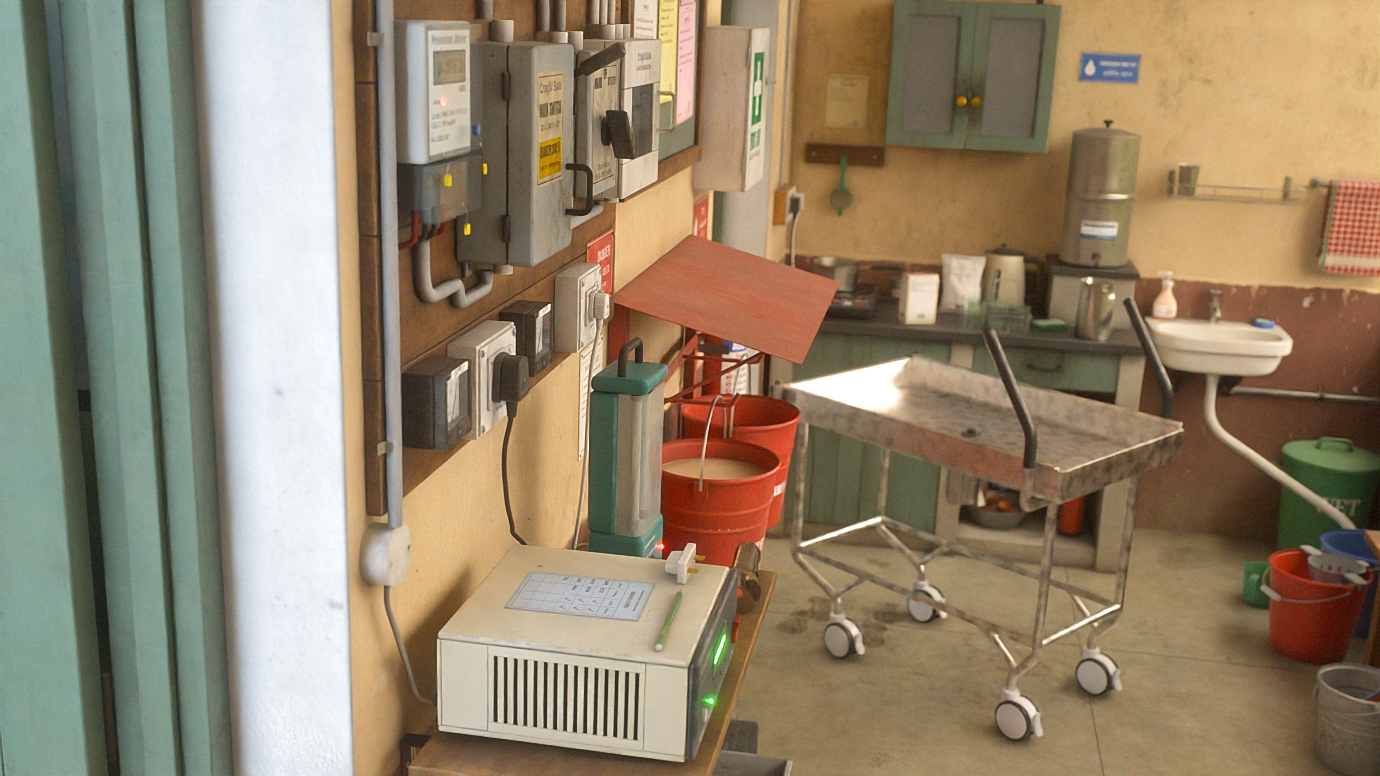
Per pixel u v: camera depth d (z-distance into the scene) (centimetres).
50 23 145.4
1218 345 463.2
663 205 287.7
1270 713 381.2
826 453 480.8
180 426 138.7
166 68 129.4
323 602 146.1
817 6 490.8
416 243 147.8
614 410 195.9
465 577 182.0
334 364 138.9
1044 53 457.5
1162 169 483.8
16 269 132.9
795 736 358.8
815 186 506.8
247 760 152.9
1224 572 477.9
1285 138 474.1
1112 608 376.7
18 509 139.7
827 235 510.5
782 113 470.4
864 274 511.7
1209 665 408.2
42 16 128.9
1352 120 469.0
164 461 140.1
